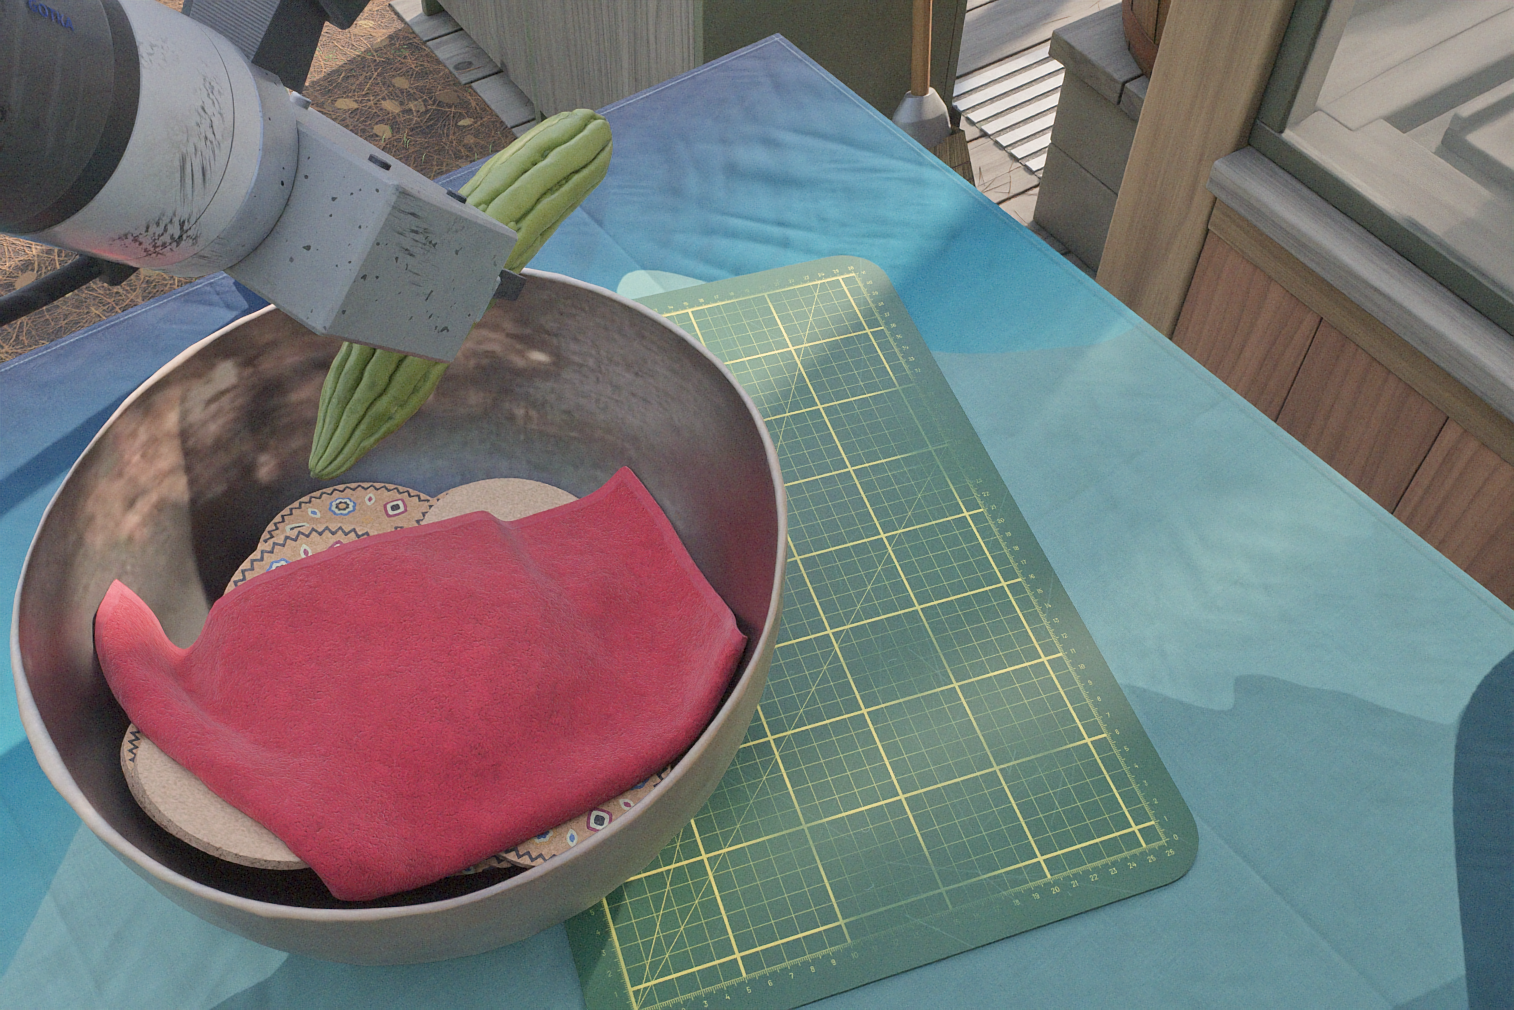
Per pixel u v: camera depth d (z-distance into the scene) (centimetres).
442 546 69.9
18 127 29.5
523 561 71.2
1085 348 91.3
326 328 37.3
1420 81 113.2
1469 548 105.7
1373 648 78.0
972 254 96.3
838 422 86.6
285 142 37.0
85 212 32.6
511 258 51.0
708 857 69.4
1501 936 68.3
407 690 65.8
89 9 31.0
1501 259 100.9
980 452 85.4
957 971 66.6
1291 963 67.2
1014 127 237.0
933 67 201.5
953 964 66.8
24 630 60.6
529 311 73.9
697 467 73.0
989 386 89.1
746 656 66.8
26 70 29.2
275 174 36.8
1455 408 100.7
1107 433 87.0
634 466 76.2
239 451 73.2
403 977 65.8
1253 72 102.7
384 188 36.7
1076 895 68.7
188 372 69.5
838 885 68.7
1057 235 219.7
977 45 250.9
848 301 92.9
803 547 80.8
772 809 71.0
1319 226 102.6
